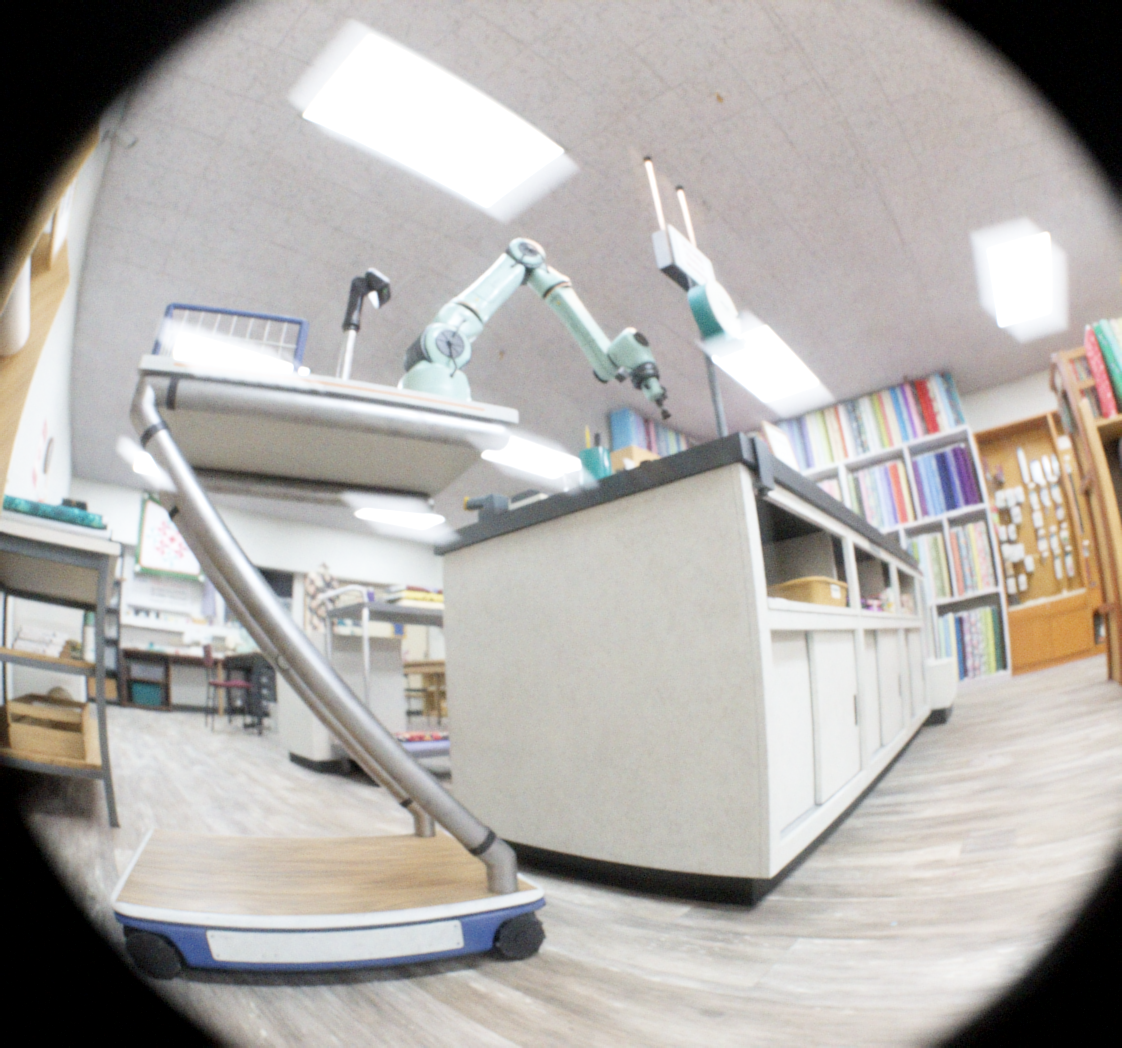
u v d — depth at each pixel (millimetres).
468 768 1424
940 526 4537
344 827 1608
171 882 578
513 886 792
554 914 969
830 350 4225
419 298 3397
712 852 940
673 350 4246
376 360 4047
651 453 5206
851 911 768
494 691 1398
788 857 922
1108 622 2121
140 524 5768
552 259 3163
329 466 1142
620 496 1220
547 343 4071
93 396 3607
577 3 1491
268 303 3149
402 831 1629
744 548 1020
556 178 2522
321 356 3874
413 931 663
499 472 6551
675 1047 460
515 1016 561
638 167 2464
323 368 4038
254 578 717
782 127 2132
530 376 4523
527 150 2308
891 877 867
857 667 1495
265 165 2062
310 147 2040
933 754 1899
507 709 1358
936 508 4341
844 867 1001
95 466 4956
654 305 3673
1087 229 2224
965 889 686
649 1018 543
